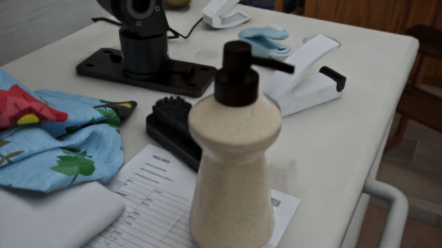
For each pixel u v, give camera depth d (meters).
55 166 0.366
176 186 0.422
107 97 0.558
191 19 0.784
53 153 0.387
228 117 0.284
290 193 0.418
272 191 0.419
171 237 0.370
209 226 0.333
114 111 0.481
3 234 0.324
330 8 2.344
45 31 0.780
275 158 0.461
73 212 0.355
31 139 0.389
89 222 0.353
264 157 0.320
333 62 0.650
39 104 0.404
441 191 1.678
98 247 0.361
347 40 0.716
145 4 0.522
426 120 1.534
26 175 0.360
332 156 0.466
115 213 0.370
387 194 0.450
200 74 0.591
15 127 0.400
